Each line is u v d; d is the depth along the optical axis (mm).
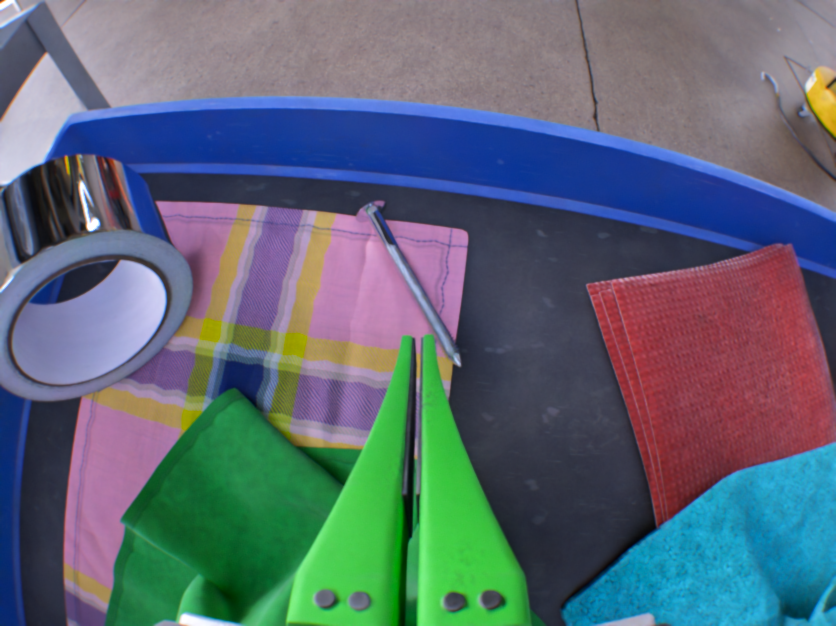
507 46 1434
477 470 189
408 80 1363
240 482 177
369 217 215
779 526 161
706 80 1439
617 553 174
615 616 160
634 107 1349
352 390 199
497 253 222
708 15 1650
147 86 1407
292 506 176
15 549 162
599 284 216
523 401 199
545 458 190
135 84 1419
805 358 191
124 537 169
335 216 228
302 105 194
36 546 164
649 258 222
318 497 169
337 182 236
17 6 1922
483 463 190
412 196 233
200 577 154
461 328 210
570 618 161
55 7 1869
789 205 185
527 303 214
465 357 205
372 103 192
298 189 235
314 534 176
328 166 238
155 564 167
